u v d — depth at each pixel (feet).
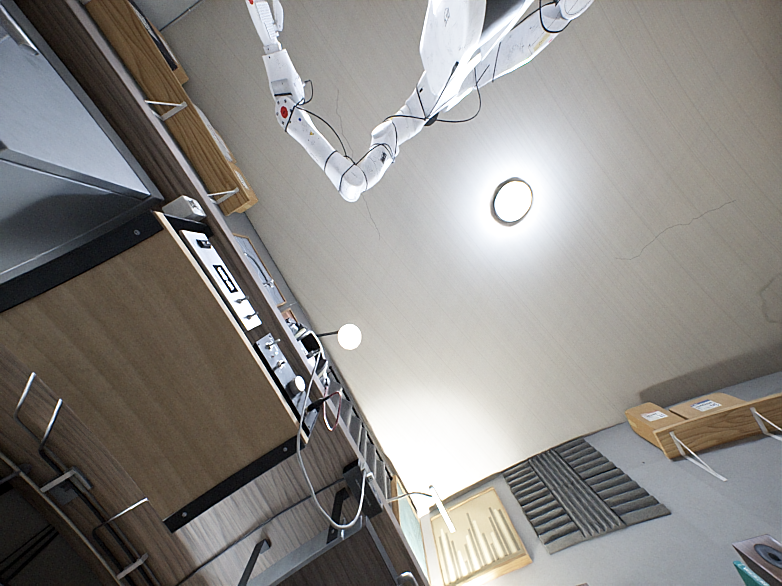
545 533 6.710
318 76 6.543
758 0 6.522
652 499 6.448
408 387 7.949
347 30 6.406
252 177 6.908
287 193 6.972
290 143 6.775
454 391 7.976
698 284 7.458
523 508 7.314
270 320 1.732
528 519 7.173
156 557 2.009
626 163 6.941
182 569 2.029
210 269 1.381
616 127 6.806
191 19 6.403
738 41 6.616
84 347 1.372
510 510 7.529
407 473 8.443
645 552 5.954
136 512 1.950
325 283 7.385
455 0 1.726
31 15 1.482
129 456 1.473
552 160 6.895
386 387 7.946
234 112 6.670
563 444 8.262
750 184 7.078
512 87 6.619
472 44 1.843
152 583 2.016
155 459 1.479
